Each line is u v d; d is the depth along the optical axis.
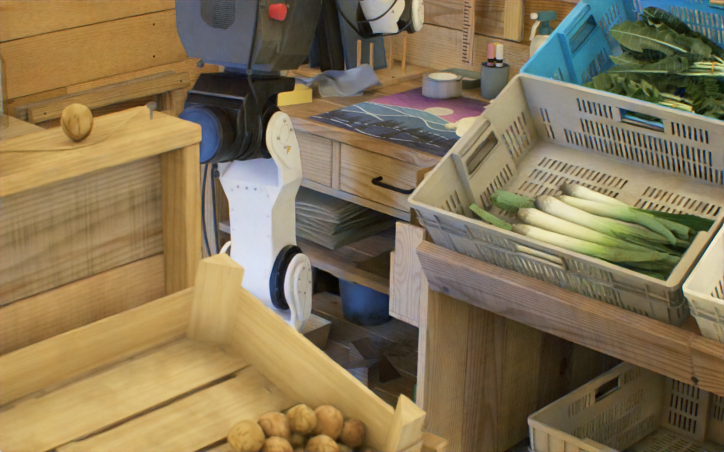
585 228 2.469
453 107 3.313
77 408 1.277
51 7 3.726
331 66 3.529
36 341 1.391
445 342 2.790
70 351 1.284
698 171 2.520
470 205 2.665
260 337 1.379
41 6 3.699
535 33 3.435
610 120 2.604
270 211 2.776
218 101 2.579
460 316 2.807
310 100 3.333
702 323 2.198
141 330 1.351
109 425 1.271
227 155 2.580
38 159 1.307
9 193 1.261
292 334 1.341
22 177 1.268
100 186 1.407
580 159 2.702
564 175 2.683
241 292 1.382
